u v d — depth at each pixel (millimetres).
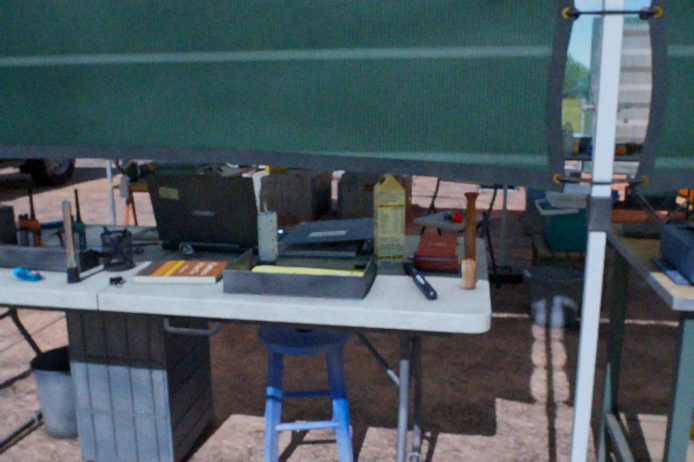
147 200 7363
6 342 3147
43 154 1366
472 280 1529
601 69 1105
